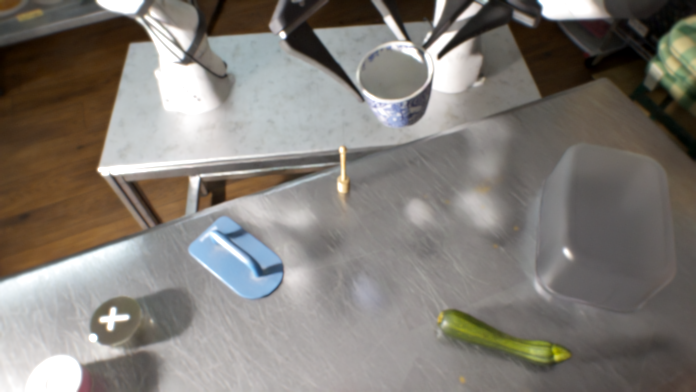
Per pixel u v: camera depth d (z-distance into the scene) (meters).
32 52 2.365
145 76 1.208
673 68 1.360
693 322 0.659
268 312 0.675
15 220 1.803
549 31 2.414
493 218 0.759
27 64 2.313
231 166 1.082
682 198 0.777
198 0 2.593
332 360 0.636
